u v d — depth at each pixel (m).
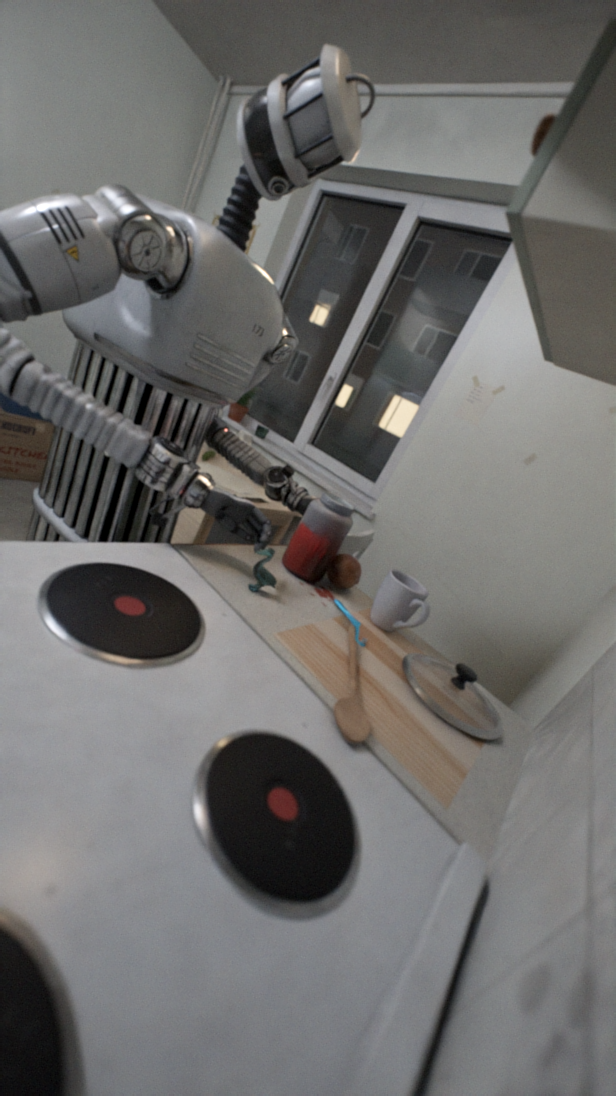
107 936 0.238
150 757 0.345
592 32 1.237
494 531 1.579
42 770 0.298
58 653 0.394
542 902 0.267
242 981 0.248
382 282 1.944
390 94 1.796
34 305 0.584
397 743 0.511
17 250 0.536
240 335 0.823
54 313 2.480
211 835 0.308
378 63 1.720
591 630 1.049
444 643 1.698
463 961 0.306
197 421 0.926
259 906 0.284
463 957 0.311
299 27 1.747
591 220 0.353
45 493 0.988
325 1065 0.233
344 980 0.272
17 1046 0.186
